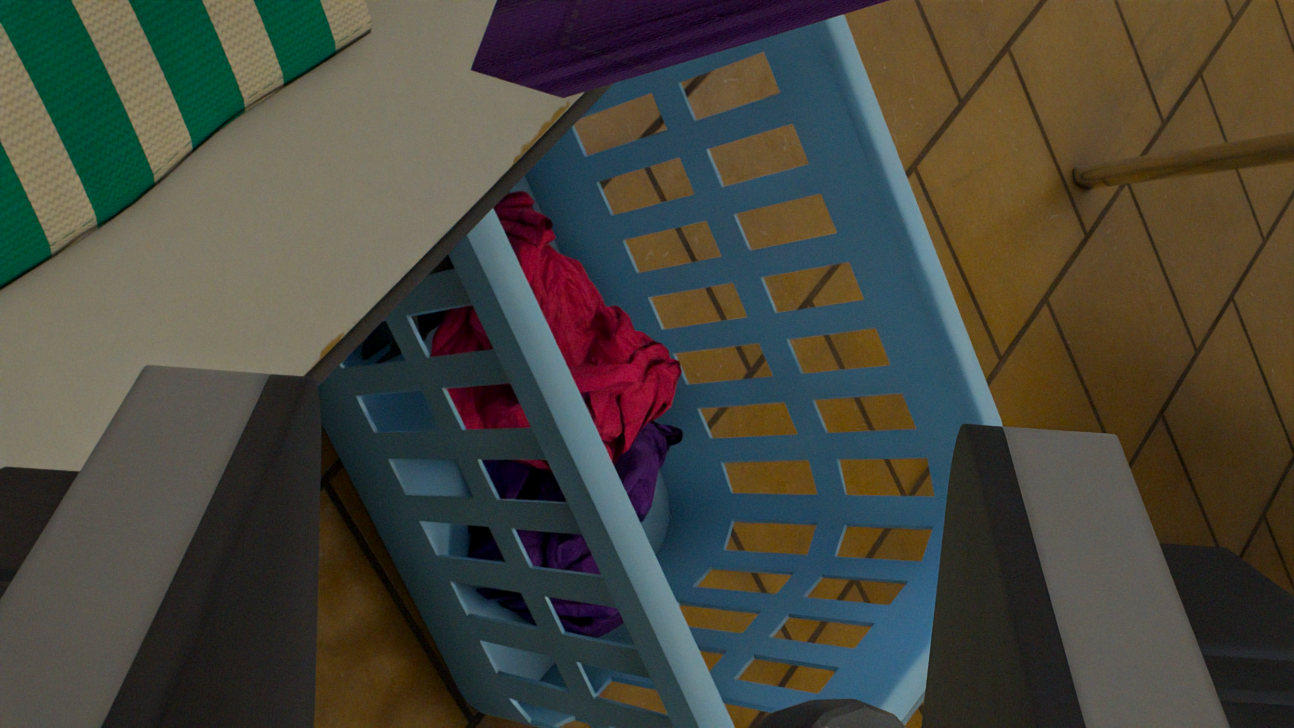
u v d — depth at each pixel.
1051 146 2.479
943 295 1.836
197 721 0.092
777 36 1.765
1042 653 0.095
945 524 0.122
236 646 0.099
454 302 1.543
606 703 1.687
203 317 0.469
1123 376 2.561
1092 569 0.103
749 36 0.308
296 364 0.486
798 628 2.110
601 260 1.896
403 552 1.735
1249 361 2.779
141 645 0.089
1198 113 2.721
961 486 0.117
